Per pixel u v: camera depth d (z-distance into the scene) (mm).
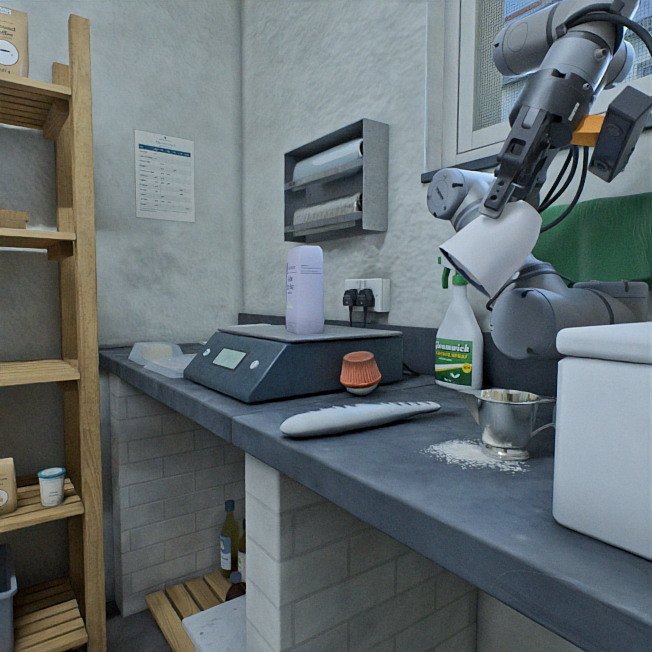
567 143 522
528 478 496
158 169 1713
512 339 592
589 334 369
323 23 1438
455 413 765
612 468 357
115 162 1630
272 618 761
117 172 1636
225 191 1868
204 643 1156
